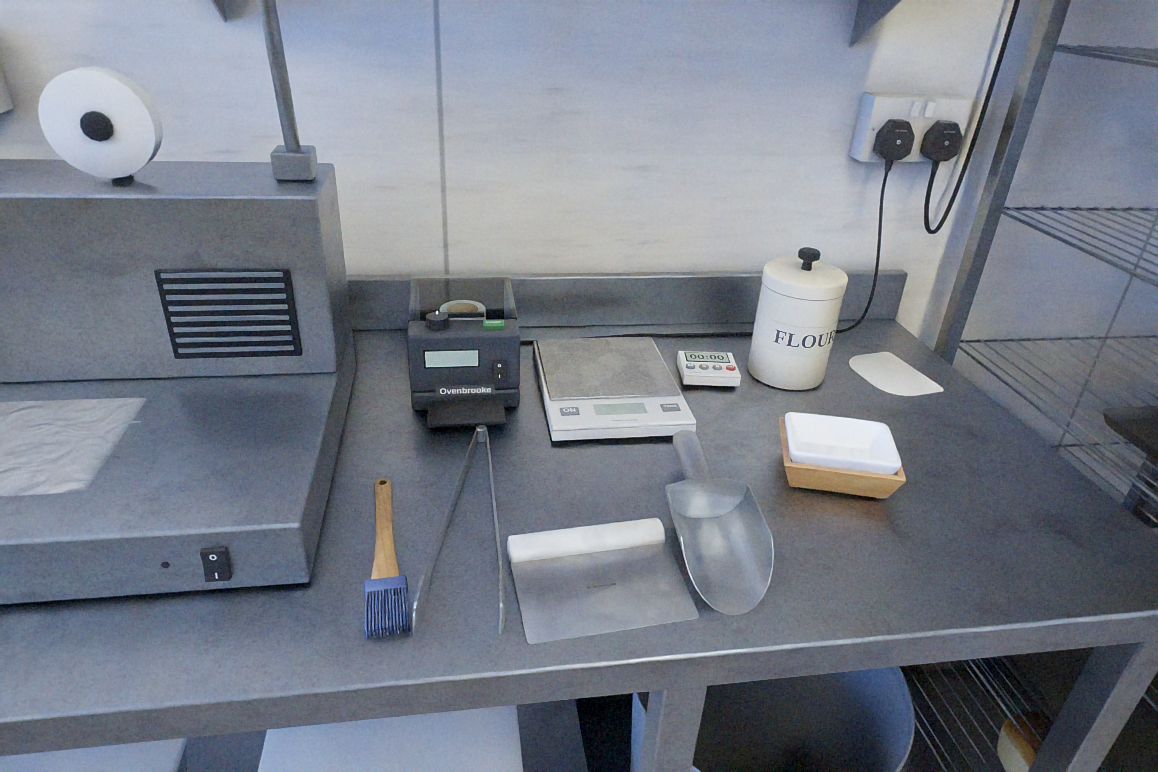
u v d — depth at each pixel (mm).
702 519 764
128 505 634
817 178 1118
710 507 759
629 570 685
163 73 921
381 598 651
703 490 748
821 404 982
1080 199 1204
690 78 1020
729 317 1187
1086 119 1138
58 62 899
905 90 1074
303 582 654
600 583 671
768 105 1054
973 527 776
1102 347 1359
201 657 588
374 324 1101
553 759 1261
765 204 1125
